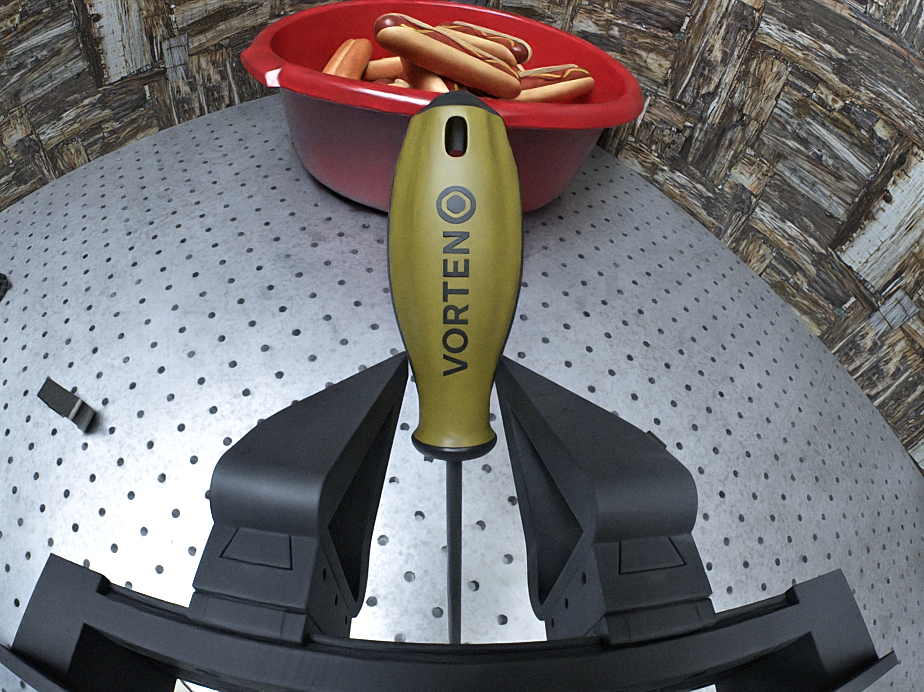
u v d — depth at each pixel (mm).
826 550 247
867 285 323
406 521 230
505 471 257
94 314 264
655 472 66
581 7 434
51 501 181
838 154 294
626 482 64
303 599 52
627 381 312
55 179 351
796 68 283
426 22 465
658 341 342
